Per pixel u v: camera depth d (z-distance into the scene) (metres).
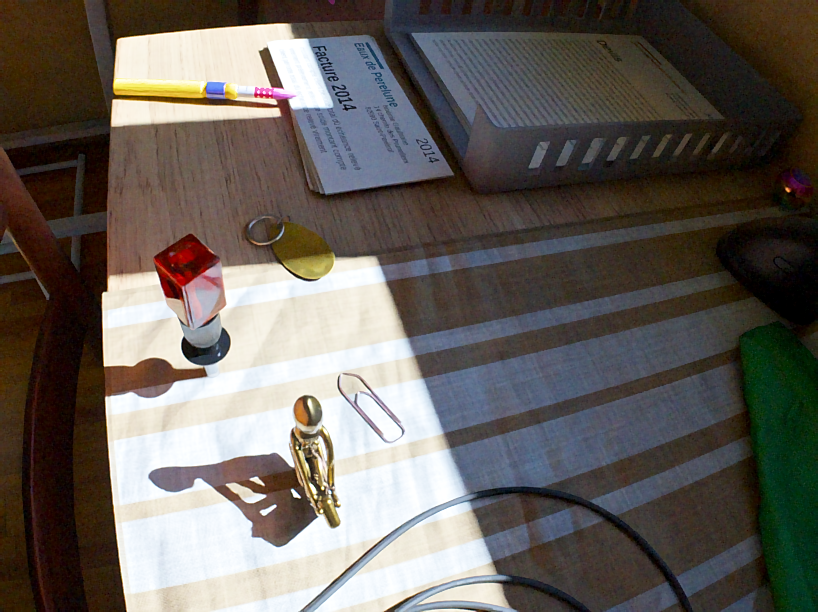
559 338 0.361
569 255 0.408
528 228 0.418
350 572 0.255
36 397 0.350
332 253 0.368
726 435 0.334
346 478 0.287
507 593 0.262
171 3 1.274
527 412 0.326
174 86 0.443
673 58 0.625
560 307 0.377
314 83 0.479
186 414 0.294
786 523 0.285
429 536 0.275
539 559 0.274
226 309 0.338
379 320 0.350
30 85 1.294
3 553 0.844
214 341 0.277
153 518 0.258
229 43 0.516
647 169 0.471
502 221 0.420
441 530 0.278
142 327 0.321
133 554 0.246
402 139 0.448
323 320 0.343
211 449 0.285
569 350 0.357
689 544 0.288
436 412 0.318
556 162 0.426
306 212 0.396
